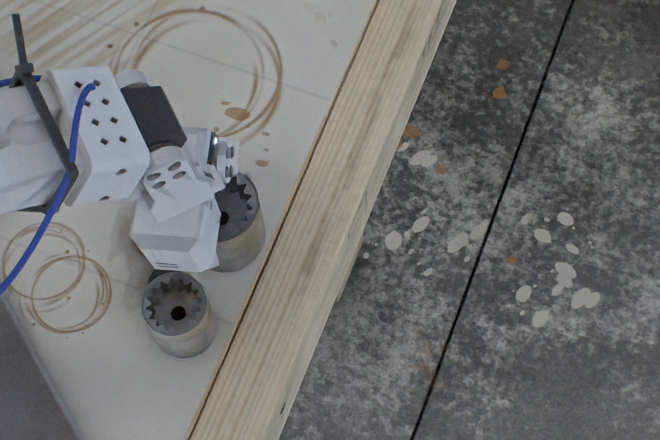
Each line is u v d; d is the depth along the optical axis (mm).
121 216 733
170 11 785
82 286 717
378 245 1575
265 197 735
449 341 1527
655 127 1627
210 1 787
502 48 1677
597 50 1672
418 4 782
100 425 687
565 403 1493
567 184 1600
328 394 1505
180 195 573
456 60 1672
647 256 1560
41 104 515
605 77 1656
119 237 728
